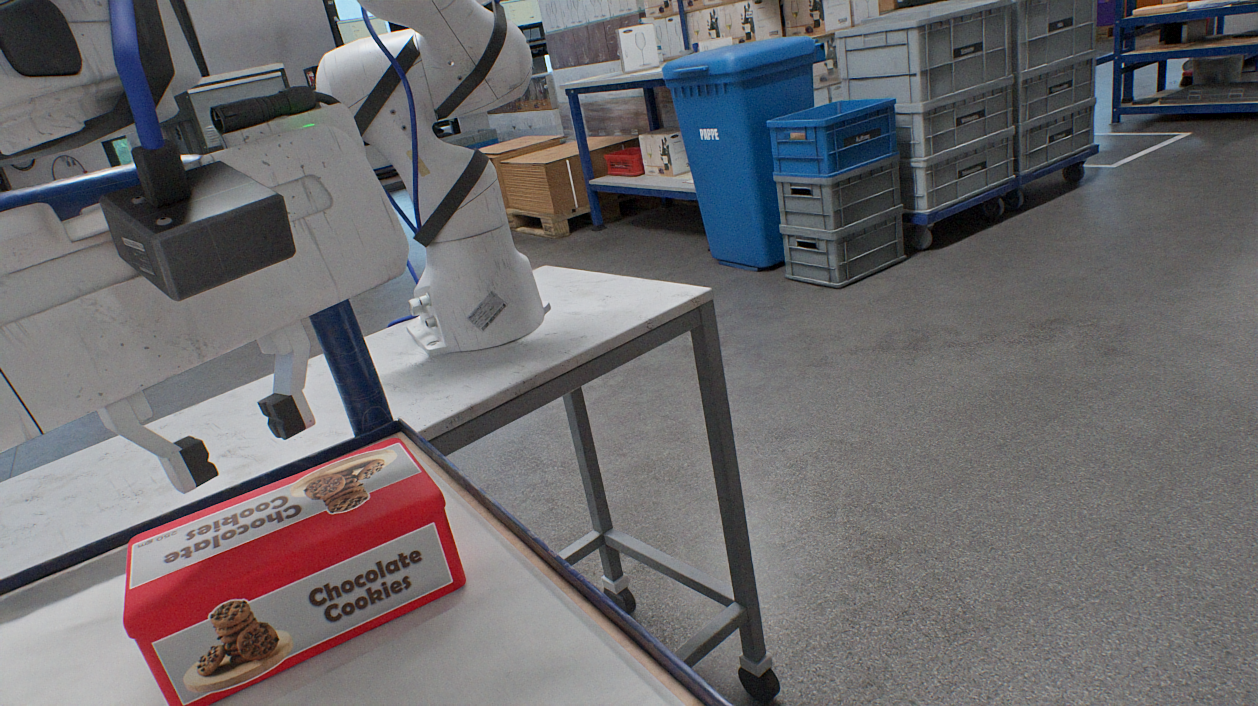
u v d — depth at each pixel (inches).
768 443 83.06
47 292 10.96
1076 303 100.36
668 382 101.90
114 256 11.50
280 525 13.45
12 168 266.28
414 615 13.68
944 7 137.47
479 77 36.52
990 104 128.66
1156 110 182.22
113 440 38.35
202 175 10.48
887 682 51.75
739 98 122.87
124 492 32.48
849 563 63.29
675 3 174.96
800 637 56.94
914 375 90.80
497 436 96.80
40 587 16.92
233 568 12.45
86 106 10.67
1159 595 53.99
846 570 62.60
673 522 73.19
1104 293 101.54
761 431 85.67
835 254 119.59
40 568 17.35
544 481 84.60
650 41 163.74
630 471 83.15
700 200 141.10
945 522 65.66
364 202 13.97
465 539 15.59
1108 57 202.38
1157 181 141.59
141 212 9.57
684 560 67.71
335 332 20.37
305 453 32.69
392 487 13.96
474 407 34.22
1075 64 138.68
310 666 12.94
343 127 14.24
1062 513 63.82
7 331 10.59
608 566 60.66
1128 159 158.88
